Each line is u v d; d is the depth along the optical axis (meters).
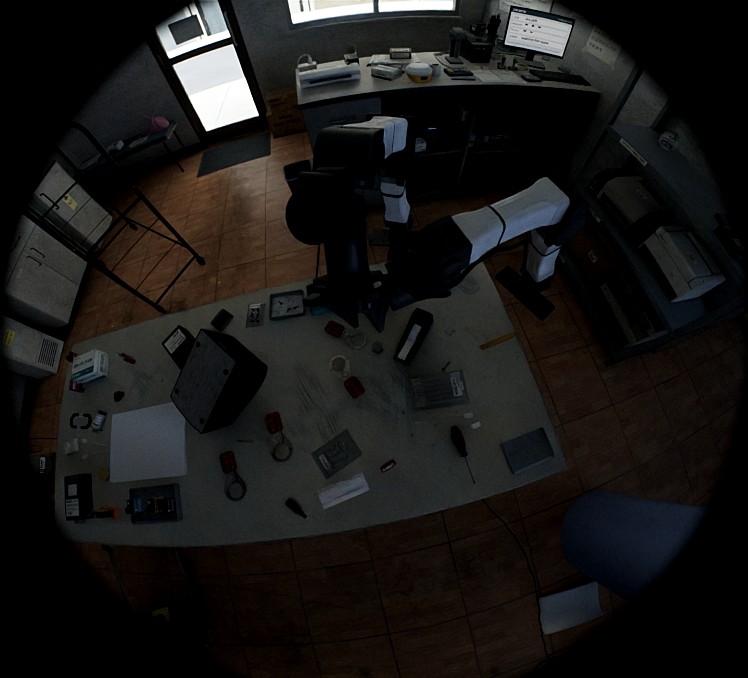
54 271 1.572
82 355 0.694
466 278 0.798
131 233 2.149
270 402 0.677
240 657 0.919
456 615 1.003
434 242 0.365
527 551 1.100
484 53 1.290
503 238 0.382
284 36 1.867
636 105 1.074
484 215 0.360
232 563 1.129
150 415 0.667
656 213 1.078
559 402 1.386
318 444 0.631
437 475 0.591
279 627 0.999
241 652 0.932
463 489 0.575
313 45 2.005
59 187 1.570
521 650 0.893
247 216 2.082
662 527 0.641
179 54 1.726
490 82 1.203
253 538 0.546
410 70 1.141
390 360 0.708
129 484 0.592
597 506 1.008
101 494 0.577
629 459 1.223
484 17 1.898
